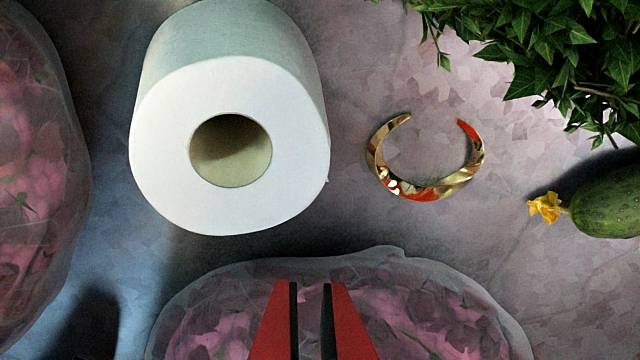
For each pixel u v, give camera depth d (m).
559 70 0.535
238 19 0.601
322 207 0.714
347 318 0.258
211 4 0.627
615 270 0.754
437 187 0.700
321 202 0.712
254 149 0.623
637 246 0.745
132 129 0.571
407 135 0.691
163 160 0.581
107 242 0.716
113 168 0.689
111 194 0.698
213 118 0.661
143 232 0.714
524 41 0.526
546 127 0.695
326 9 0.647
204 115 0.570
